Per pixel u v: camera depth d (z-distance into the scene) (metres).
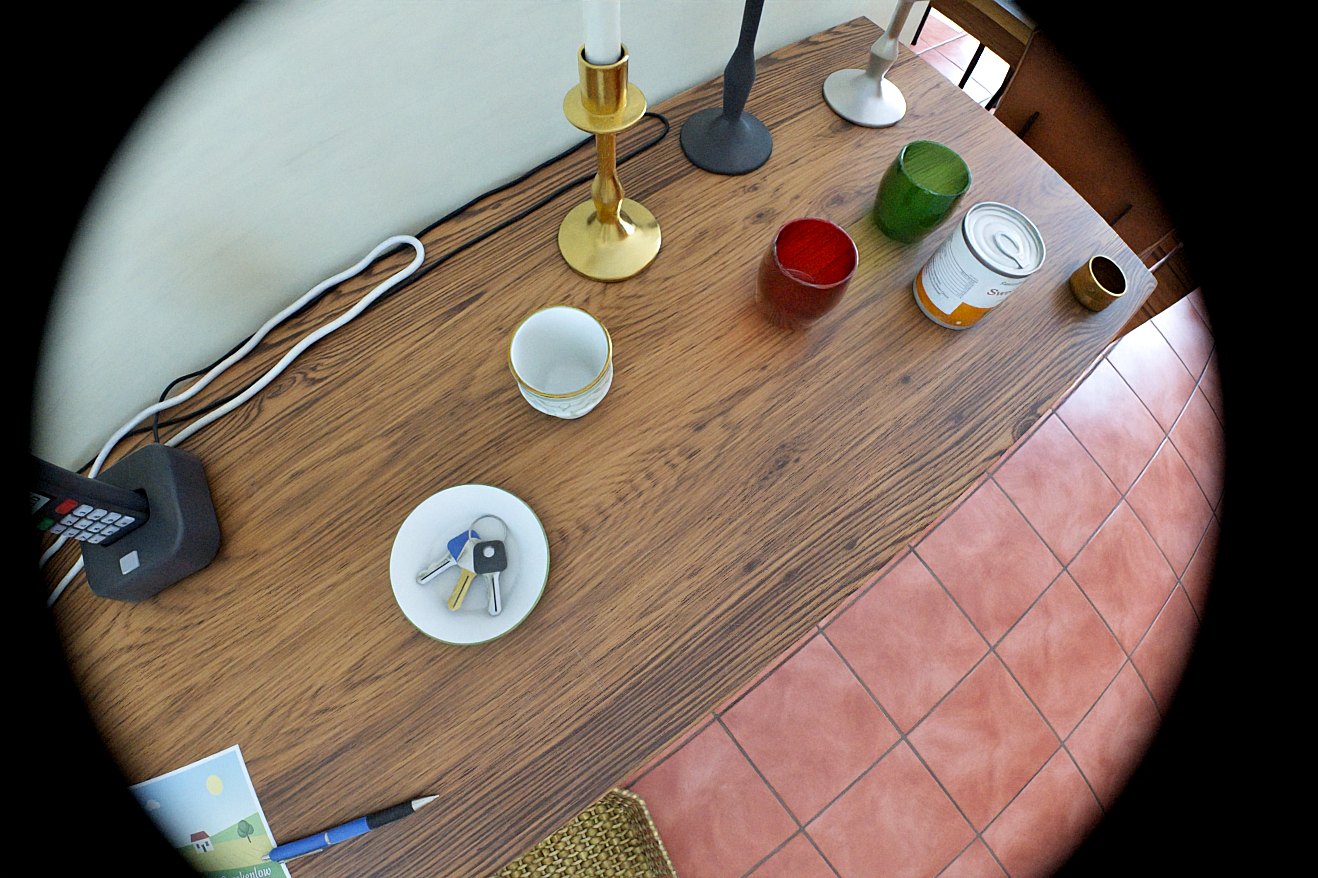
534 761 0.332
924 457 0.392
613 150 0.350
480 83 0.385
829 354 0.416
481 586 0.356
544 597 0.362
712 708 0.342
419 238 0.447
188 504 0.343
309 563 0.367
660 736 0.337
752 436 0.396
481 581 0.357
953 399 0.406
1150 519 1.266
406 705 0.340
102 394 0.372
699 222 0.452
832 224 0.453
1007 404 0.406
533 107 0.435
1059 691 1.144
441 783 0.327
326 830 0.315
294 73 0.292
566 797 0.325
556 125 0.467
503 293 0.430
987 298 0.378
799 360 0.415
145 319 0.354
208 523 0.355
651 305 0.428
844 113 0.488
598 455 0.391
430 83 0.359
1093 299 0.423
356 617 0.356
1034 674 1.158
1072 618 1.194
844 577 0.367
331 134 0.344
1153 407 1.363
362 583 0.363
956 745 1.115
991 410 0.404
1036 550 1.244
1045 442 1.327
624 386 0.407
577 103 0.315
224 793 0.318
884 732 1.127
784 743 1.122
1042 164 0.485
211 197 0.321
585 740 0.336
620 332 0.421
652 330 0.421
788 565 0.369
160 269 0.333
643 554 0.371
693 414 0.401
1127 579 1.220
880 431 0.398
